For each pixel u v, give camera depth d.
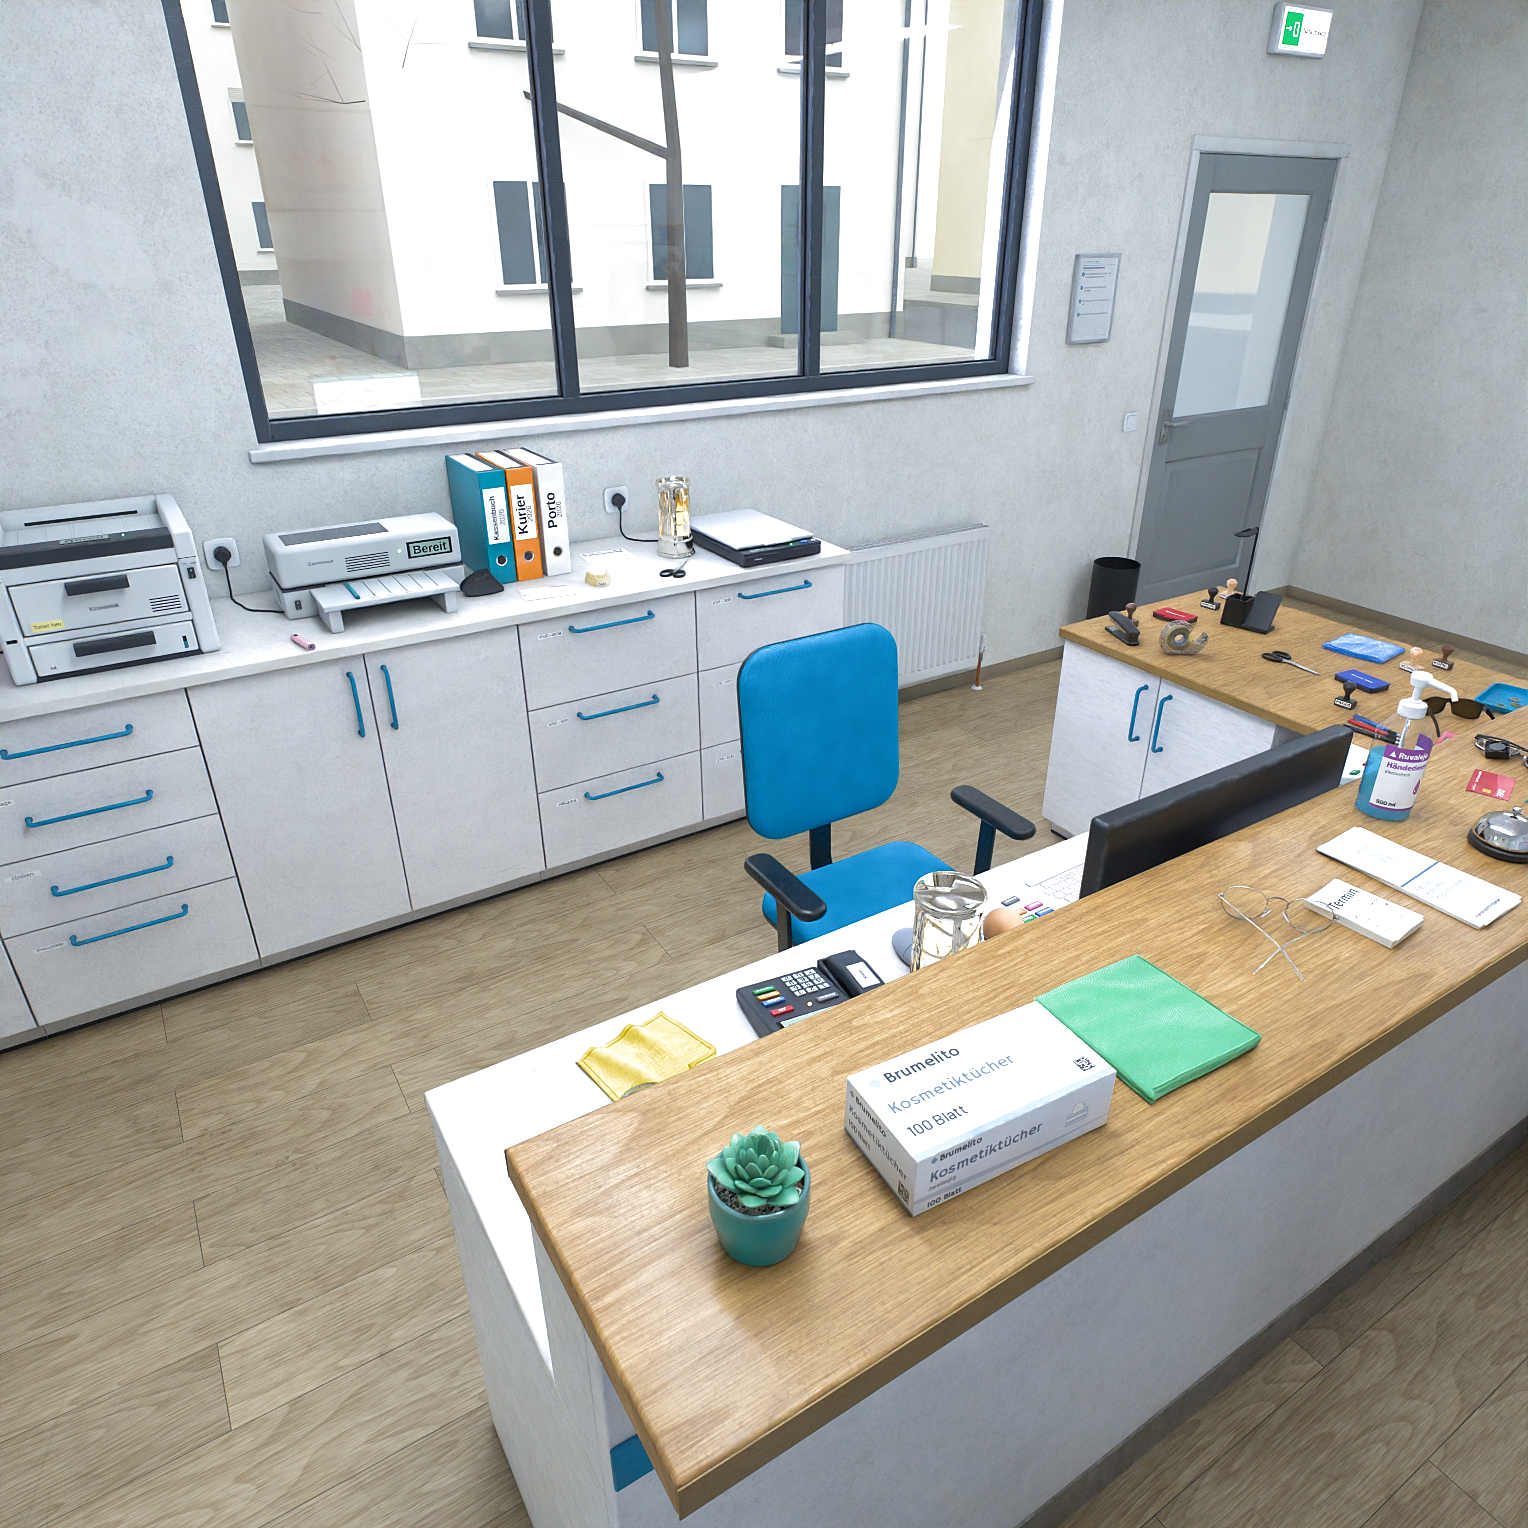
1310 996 1.140
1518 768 1.614
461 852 2.989
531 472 2.918
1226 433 4.946
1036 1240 0.867
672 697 3.171
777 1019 1.540
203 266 2.591
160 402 2.652
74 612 2.341
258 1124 2.383
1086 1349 1.442
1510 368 4.587
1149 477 4.774
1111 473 4.626
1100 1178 0.923
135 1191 2.219
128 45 2.360
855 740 2.440
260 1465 1.732
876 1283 0.832
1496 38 4.343
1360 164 4.717
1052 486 4.462
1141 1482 1.710
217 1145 2.329
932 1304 0.816
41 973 2.505
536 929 3.038
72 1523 1.654
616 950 2.952
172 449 2.705
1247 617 3.143
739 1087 1.020
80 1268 2.056
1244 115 4.232
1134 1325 1.504
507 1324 1.312
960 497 4.209
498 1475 1.718
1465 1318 1.966
